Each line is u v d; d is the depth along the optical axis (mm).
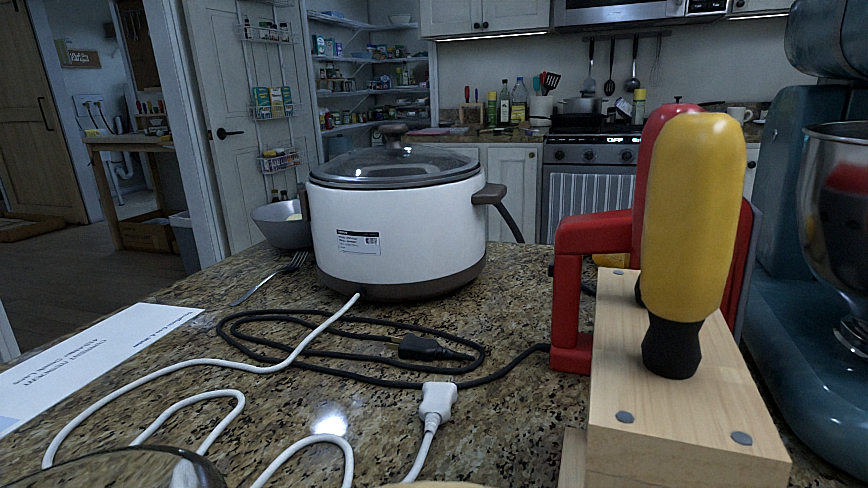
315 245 581
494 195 545
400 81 5160
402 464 329
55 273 3282
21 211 4755
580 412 373
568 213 2215
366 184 503
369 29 4981
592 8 2209
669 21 2248
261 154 2844
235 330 514
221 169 2572
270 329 524
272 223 720
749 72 2417
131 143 3311
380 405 391
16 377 450
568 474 298
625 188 2091
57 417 393
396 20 5001
